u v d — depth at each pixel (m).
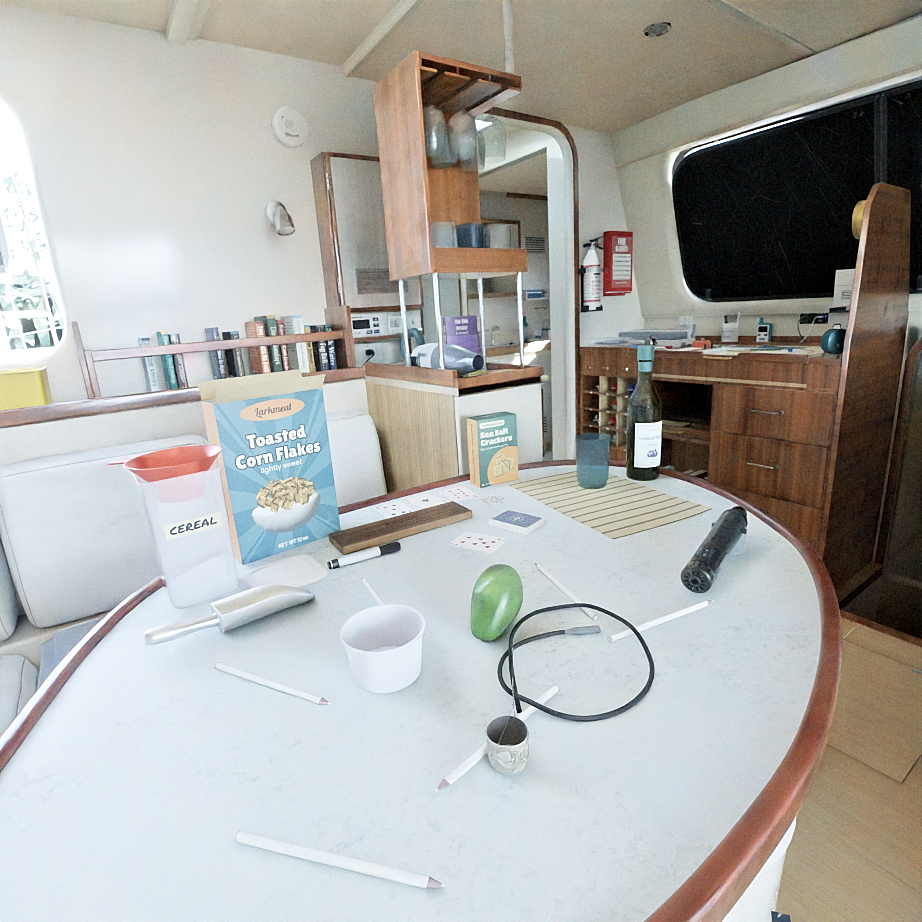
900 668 1.563
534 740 0.500
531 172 3.511
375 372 1.712
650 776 0.452
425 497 1.189
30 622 1.309
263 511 0.920
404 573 0.846
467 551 0.910
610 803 0.430
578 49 1.702
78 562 1.253
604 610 0.684
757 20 1.569
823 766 1.256
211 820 0.436
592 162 2.471
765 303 2.328
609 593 0.748
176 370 1.544
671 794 0.434
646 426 1.167
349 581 0.831
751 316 2.414
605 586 0.767
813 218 2.052
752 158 2.118
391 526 0.994
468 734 0.513
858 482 1.932
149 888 0.382
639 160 2.450
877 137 1.783
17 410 1.275
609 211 2.590
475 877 0.379
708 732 0.494
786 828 0.415
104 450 1.328
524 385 1.470
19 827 0.435
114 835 0.426
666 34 1.636
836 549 1.926
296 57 1.679
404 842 0.409
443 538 0.969
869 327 1.738
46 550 1.218
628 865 0.380
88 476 1.267
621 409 2.511
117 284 1.523
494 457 1.229
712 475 2.141
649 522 0.974
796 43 1.715
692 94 2.097
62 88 1.371
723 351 2.134
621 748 0.484
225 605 0.745
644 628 0.654
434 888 0.373
